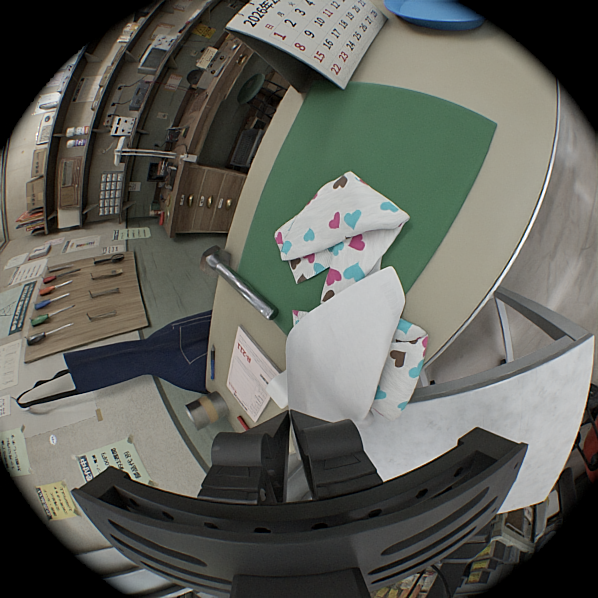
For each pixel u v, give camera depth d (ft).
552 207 0.929
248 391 1.042
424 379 2.498
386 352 0.430
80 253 1.891
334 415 0.661
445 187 0.314
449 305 0.378
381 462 1.000
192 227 3.752
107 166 2.147
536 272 1.465
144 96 1.283
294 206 0.595
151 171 2.868
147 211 3.921
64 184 1.299
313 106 0.438
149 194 3.643
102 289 1.762
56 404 0.562
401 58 0.195
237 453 0.169
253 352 0.900
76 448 0.483
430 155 0.307
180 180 2.714
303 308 0.661
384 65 0.243
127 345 1.238
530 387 0.399
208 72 1.483
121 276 2.123
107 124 1.327
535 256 1.430
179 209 3.224
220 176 3.372
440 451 0.725
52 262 1.324
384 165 0.388
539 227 1.249
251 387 1.004
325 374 0.572
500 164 0.201
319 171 0.508
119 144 1.506
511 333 1.917
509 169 0.189
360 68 0.291
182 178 2.715
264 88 2.815
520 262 1.658
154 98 1.738
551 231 1.081
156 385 1.468
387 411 0.456
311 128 0.477
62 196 1.314
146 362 1.421
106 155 1.926
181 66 1.393
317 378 0.609
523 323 1.743
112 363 1.124
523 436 0.380
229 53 1.252
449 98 0.199
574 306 0.900
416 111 0.274
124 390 1.217
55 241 1.551
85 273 1.706
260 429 0.270
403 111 0.295
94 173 1.957
